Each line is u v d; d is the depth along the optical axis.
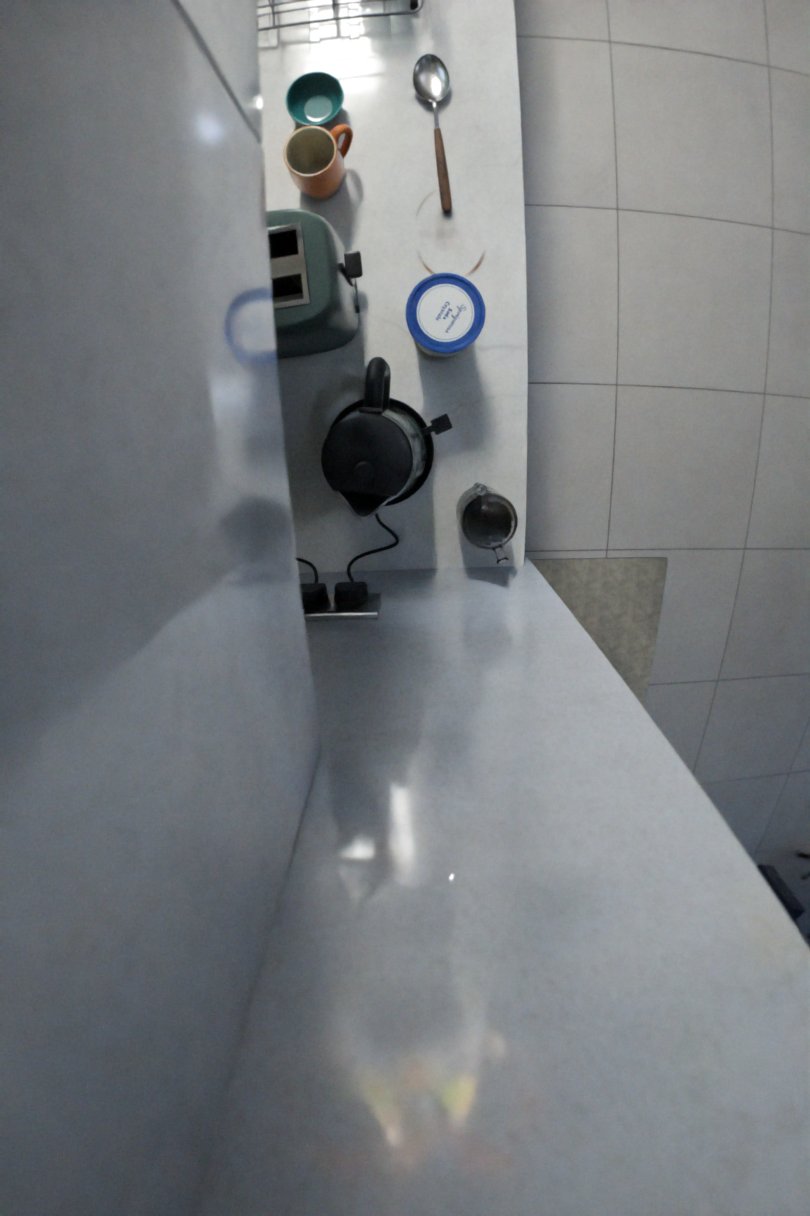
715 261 1.366
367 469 0.578
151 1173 0.101
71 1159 0.076
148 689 0.143
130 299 0.128
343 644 0.586
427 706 0.449
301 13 0.533
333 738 0.407
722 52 1.086
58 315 0.098
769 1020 0.167
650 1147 0.131
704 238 1.341
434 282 0.592
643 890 0.247
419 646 0.572
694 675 1.949
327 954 0.224
